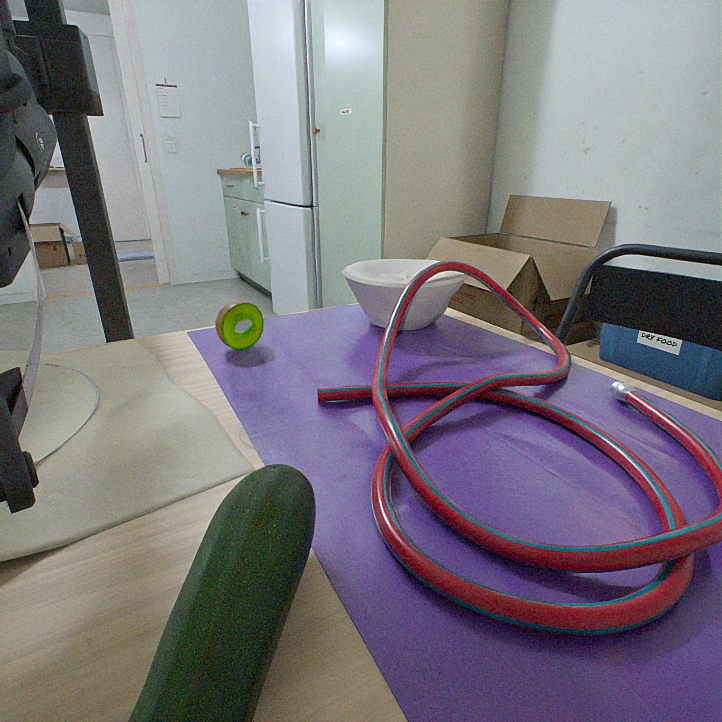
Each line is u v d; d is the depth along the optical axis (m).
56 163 5.935
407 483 0.311
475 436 0.363
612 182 1.591
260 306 3.295
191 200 3.751
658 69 1.405
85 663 0.202
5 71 0.208
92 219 0.678
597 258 0.956
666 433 0.366
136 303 3.377
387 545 0.254
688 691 0.188
